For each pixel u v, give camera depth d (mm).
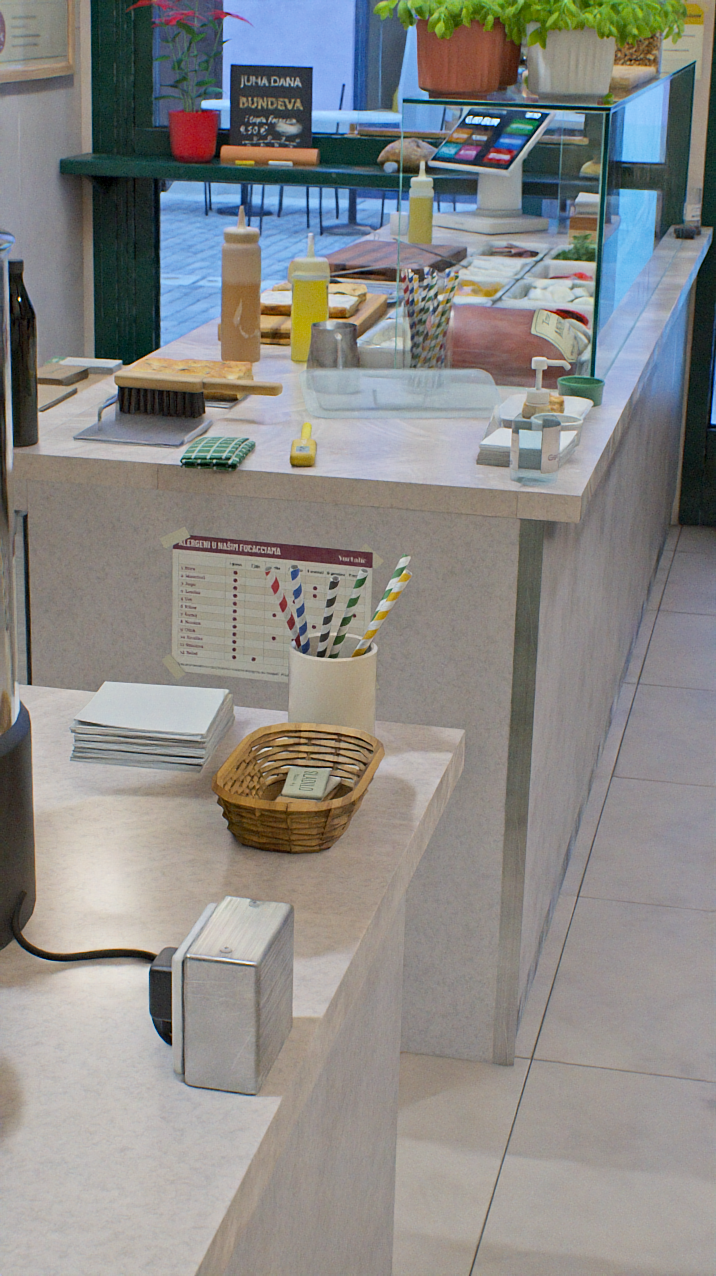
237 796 1640
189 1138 1253
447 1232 2701
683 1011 3298
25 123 5806
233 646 3008
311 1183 1672
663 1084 3079
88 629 3053
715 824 4034
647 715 4618
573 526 3261
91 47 6174
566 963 3450
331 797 1753
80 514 2999
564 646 3295
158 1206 1182
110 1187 1200
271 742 1793
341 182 5892
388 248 5007
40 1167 1217
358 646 1826
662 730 4528
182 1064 1310
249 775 1751
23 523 3027
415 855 1724
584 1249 2672
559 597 3150
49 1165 1220
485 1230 2708
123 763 1832
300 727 1799
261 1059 1299
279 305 3987
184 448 3038
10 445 1413
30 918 1536
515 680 2928
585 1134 2940
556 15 3263
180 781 1801
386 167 5861
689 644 5116
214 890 1591
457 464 2983
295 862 1645
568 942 3525
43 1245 1143
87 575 3026
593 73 3388
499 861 3021
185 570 2988
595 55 3377
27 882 1495
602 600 3935
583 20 3311
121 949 1478
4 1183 1200
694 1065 3134
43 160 5969
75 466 2976
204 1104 1291
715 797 4167
